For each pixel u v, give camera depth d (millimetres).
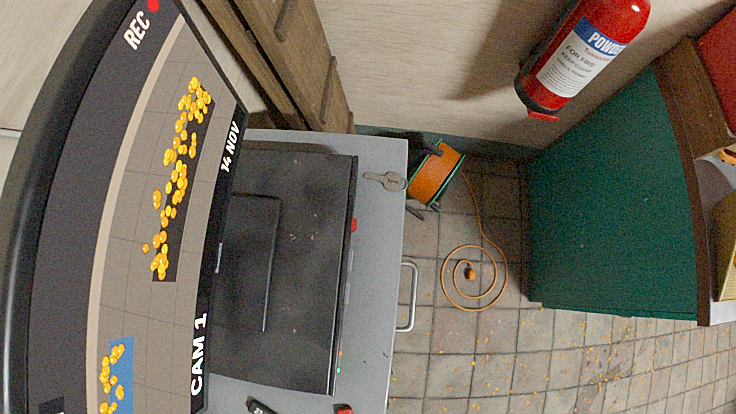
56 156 81
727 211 350
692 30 385
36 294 72
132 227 133
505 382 1063
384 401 302
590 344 1088
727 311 345
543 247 1097
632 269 607
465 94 891
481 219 1230
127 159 124
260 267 284
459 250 1199
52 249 81
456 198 1252
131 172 129
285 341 276
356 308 328
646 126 574
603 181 763
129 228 130
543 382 1056
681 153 461
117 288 121
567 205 957
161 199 158
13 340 59
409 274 1177
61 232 86
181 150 174
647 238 566
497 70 750
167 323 165
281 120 862
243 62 544
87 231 101
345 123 935
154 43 126
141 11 109
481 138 1161
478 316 1134
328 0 587
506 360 1087
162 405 149
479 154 1302
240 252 287
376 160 370
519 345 1101
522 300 1147
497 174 1280
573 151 930
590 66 452
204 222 214
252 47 429
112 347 113
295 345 275
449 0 549
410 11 599
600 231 763
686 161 447
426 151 950
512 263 1185
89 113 94
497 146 1201
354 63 810
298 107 660
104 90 100
